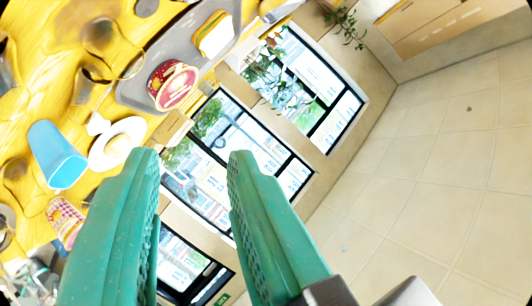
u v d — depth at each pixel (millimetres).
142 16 208
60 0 87
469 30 1191
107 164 398
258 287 50
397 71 2544
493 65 1037
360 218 1622
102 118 276
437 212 996
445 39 1402
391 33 1907
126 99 316
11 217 135
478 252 582
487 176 770
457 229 789
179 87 401
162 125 1631
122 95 302
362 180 2000
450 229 833
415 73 2304
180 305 1952
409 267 910
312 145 2361
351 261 1342
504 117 790
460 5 974
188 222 2011
